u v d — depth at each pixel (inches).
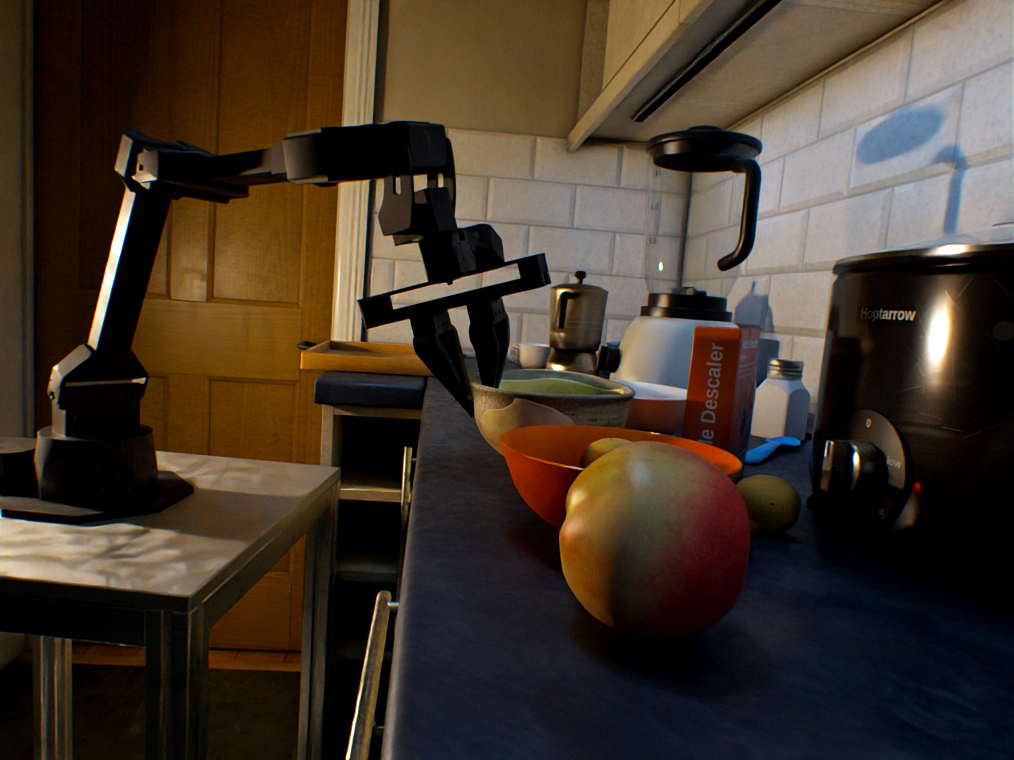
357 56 62.20
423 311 20.99
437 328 20.99
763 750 8.38
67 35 67.56
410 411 43.21
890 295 15.66
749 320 51.74
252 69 69.56
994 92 29.60
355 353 58.88
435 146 20.48
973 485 13.58
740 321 53.27
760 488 16.84
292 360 73.07
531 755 7.99
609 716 8.88
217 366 72.60
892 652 11.20
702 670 10.22
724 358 19.90
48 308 70.64
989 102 29.84
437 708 8.80
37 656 42.65
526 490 14.89
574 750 8.14
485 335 20.12
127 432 32.33
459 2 62.65
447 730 8.35
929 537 14.41
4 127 64.40
